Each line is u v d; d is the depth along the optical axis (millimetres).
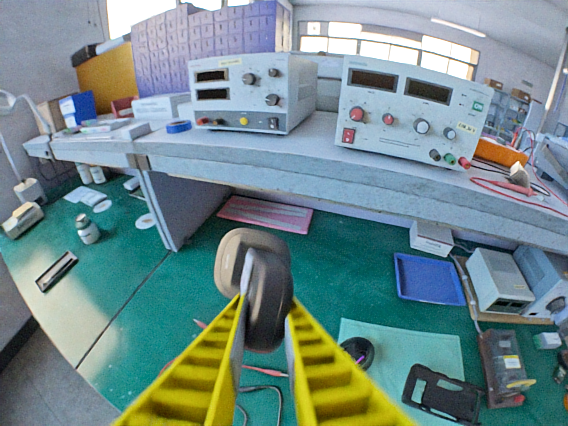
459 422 204
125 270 514
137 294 459
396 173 274
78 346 315
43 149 582
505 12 1326
